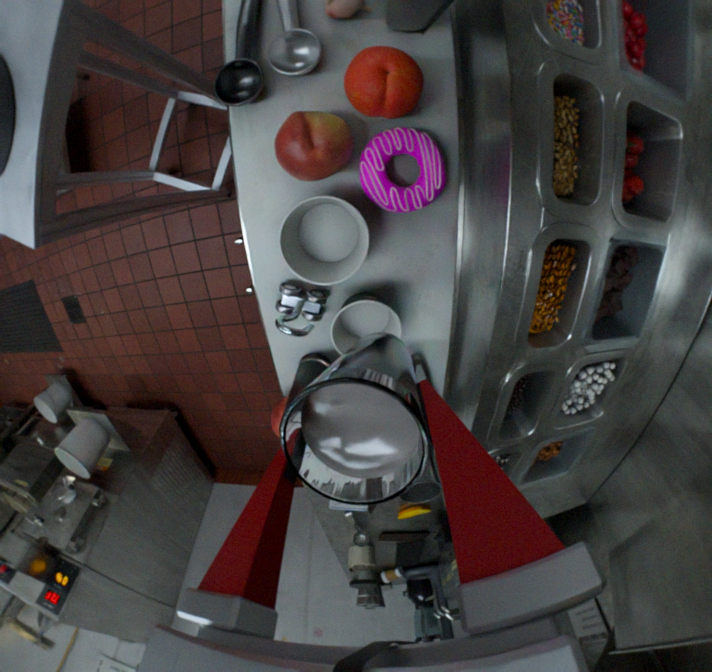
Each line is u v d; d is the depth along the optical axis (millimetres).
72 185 504
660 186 228
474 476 70
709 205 181
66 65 165
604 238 247
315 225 334
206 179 1047
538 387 381
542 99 178
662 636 128
